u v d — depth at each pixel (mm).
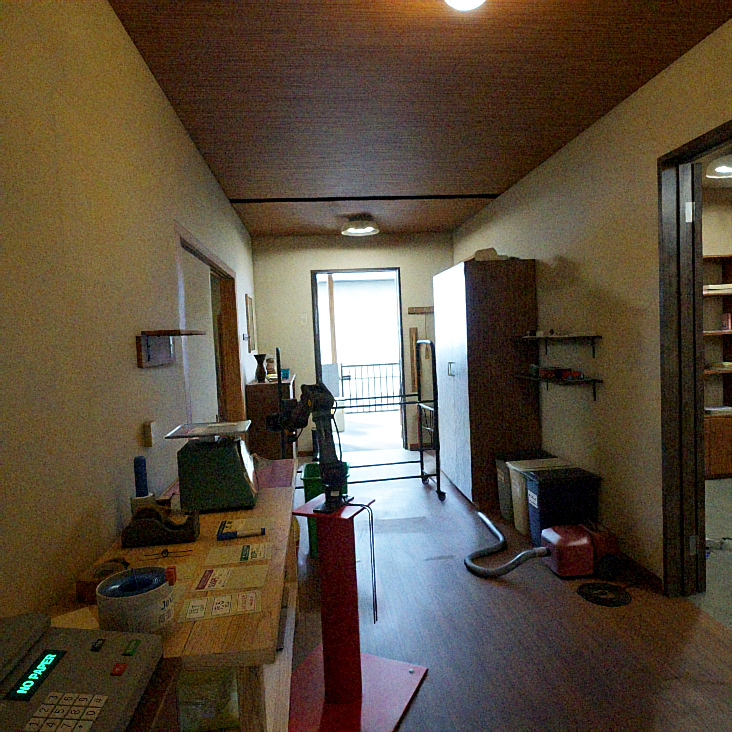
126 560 1400
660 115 2443
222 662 967
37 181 1226
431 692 1955
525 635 2291
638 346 2699
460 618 2451
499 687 1965
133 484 1752
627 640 2220
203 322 3197
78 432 1369
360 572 2977
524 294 3872
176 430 1823
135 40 1982
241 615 1091
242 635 1017
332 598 1874
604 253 2964
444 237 6027
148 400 1954
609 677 1992
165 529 1495
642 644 2188
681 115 2308
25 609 1086
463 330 3909
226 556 1395
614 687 1936
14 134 1138
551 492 3068
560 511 3086
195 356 2932
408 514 3899
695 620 2345
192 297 2934
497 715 1823
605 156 2905
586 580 2760
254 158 3319
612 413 2968
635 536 2810
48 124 1294
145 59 2116
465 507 3995
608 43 2157
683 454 2510
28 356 1148
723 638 2203
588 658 2112
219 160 3326
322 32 1986
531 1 1857
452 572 2924
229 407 4414
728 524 3426
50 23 1332
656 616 2391
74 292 1388
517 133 3102
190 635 1025
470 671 2065
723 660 2061
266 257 5831
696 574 2580
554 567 2795
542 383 3861
